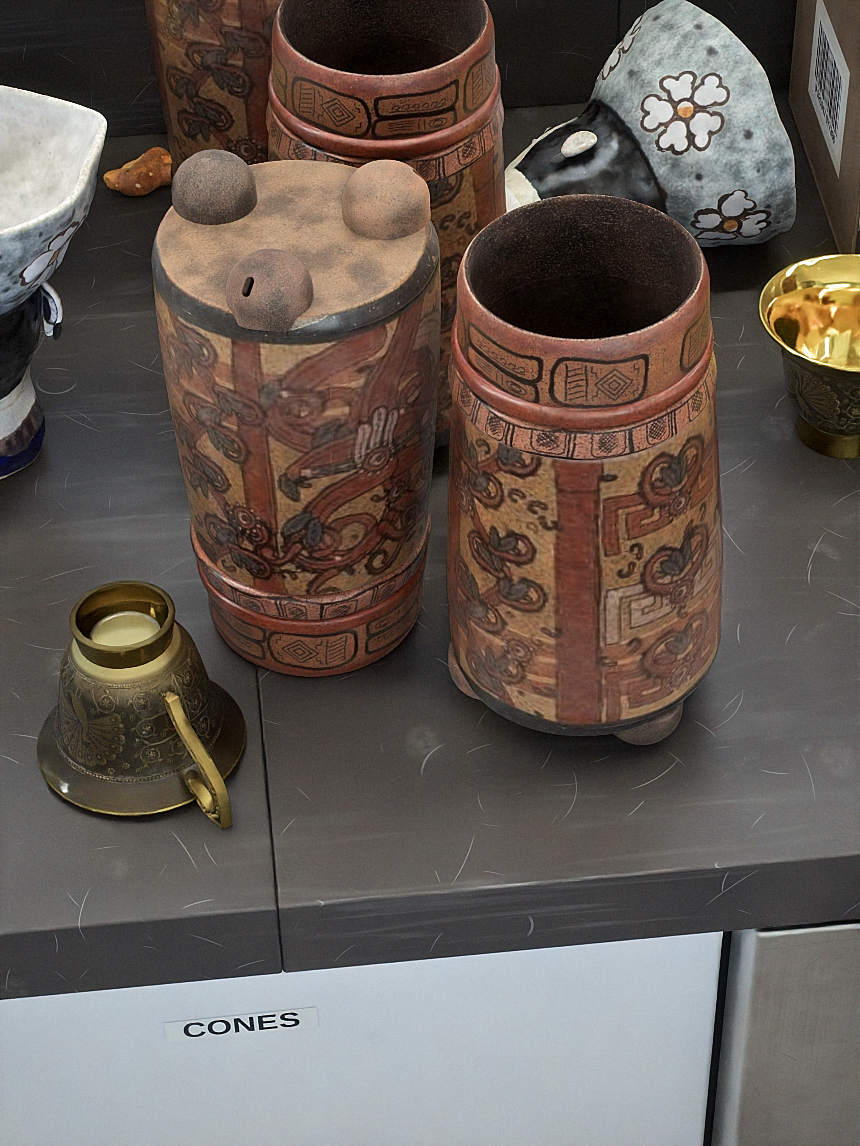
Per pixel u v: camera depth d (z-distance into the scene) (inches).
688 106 48.22
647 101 48.47
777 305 46.14
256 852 40.29
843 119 50.11
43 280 43.75
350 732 42.12
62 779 41.12
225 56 46.50
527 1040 43.93
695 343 37.02
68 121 44.75
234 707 42.26
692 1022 44.09
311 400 38.58
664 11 49.26
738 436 47.34
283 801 41.05
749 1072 43.74
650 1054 44.56
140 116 54.35
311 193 39.92
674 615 39.66
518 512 38.18
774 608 44.07
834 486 46.31
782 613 43.98
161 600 40.68
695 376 37.25
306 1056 43.57
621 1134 46.01
